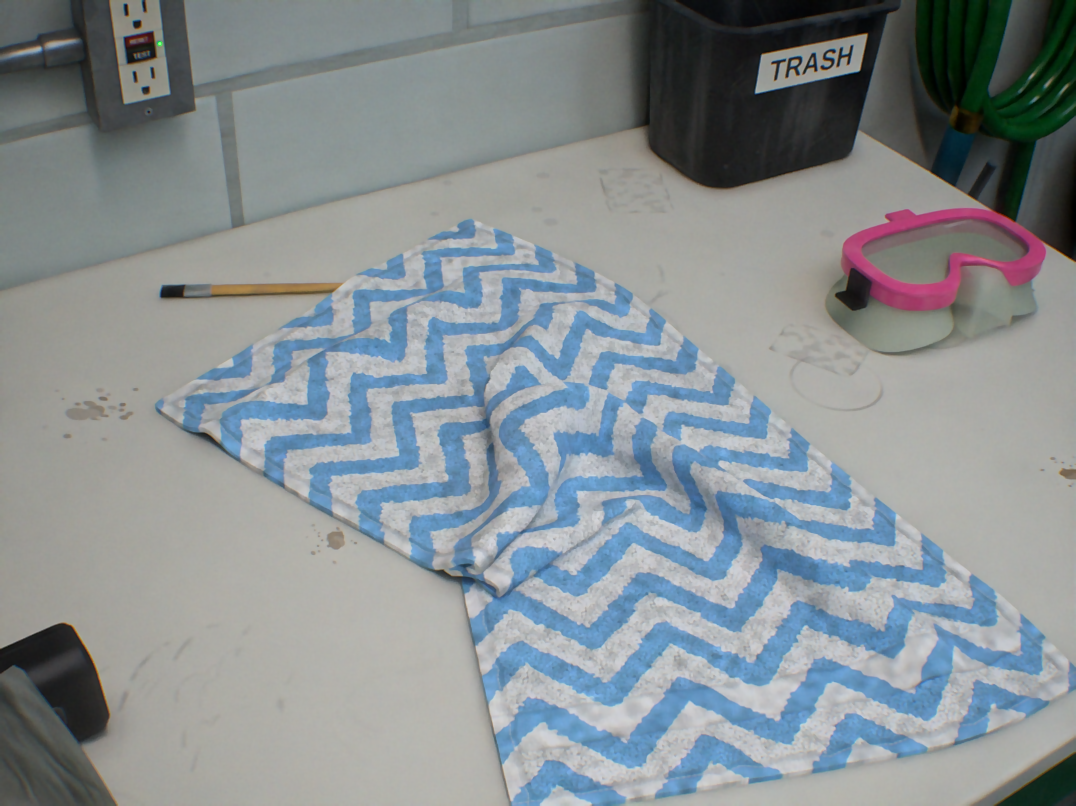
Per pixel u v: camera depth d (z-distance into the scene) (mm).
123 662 670
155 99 892
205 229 1019
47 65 851
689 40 1048
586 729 646
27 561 725
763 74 1045
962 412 874
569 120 1158
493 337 910
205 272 973
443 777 625
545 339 881
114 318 920
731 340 930
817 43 1057
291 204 1051
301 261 990
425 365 883
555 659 682
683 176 1125
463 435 825
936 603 725
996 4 1196
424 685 670
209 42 934
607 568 737
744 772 629
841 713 661
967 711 658
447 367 882
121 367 874
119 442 812
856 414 868
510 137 1133
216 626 694
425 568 737
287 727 644
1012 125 1340
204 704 652
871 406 875
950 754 646
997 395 892
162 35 867
